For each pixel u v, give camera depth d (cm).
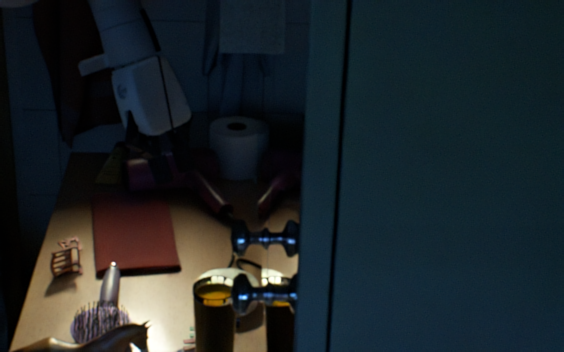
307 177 56.9
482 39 53.9
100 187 224.0
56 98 282.5
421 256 59.1
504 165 56.9
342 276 59.4
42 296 186.6
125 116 155.5
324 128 55.8
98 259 196.6
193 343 173.5
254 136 226.3
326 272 59.4
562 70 54.8
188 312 183.5
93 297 186.8
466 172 57.0
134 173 217.0
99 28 155.5
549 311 60.9
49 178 300.4
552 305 60.7
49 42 272.4
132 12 154.3
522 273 59.8
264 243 98.0
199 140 297.5
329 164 56.6
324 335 61.2
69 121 280.0
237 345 175.4
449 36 53.8
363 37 53.6
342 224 58.0
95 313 174.3
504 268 59.6
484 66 54.5
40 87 289.0
